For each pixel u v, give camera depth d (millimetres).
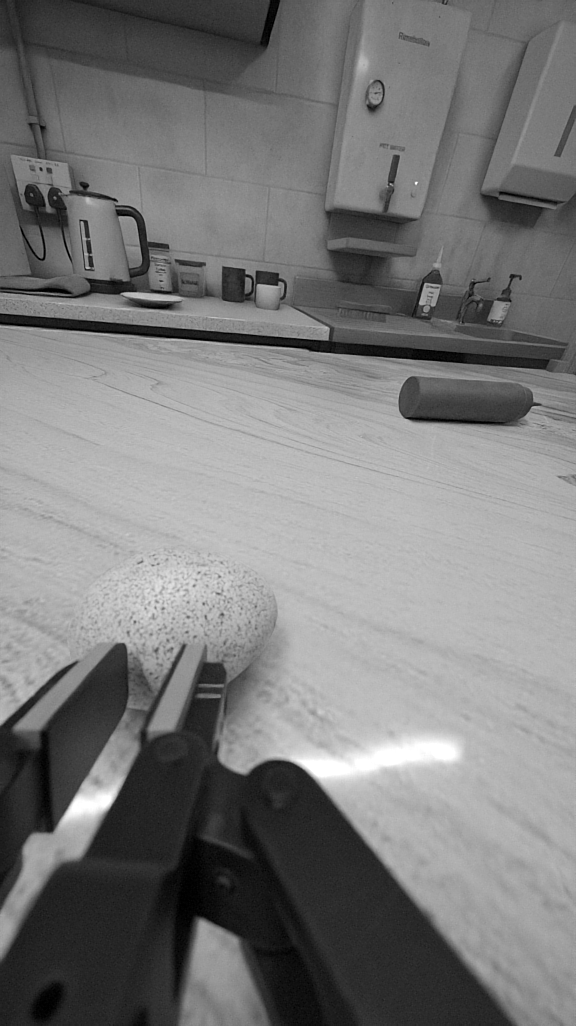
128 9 879
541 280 1420
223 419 404
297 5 932
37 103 960
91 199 900
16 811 60
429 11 892
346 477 317
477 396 454
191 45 943
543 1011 89
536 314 1495
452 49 936
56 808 69
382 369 723
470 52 1029
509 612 201
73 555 204
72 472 278
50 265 1160
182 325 813
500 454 400
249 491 281
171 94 987
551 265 1393
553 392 704
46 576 189
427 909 102
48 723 67
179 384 499
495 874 109
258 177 1114
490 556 242
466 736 143
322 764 129
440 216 1245
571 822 122
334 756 132
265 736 135
